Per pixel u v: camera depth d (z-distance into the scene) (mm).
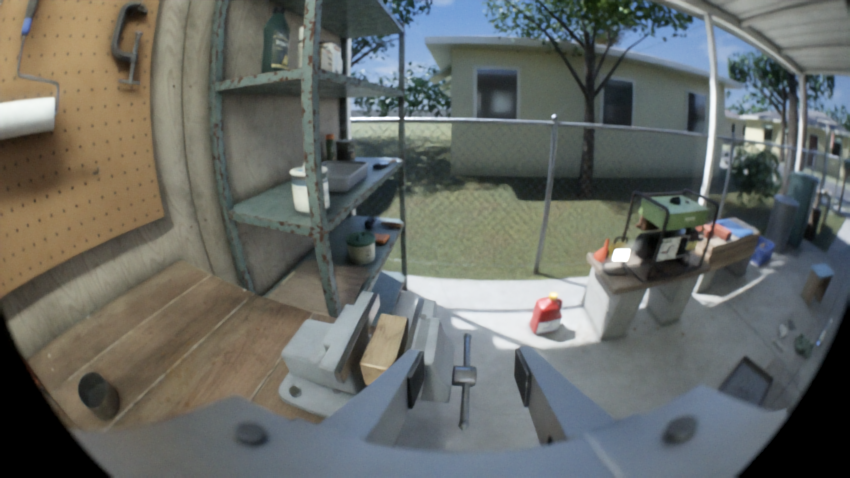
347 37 1482
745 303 690
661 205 957
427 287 1762
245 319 363
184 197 536
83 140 216
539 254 1816
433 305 310
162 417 94
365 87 904
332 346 229
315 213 612
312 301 793
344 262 1136
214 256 626
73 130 187
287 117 1046
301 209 693
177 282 398
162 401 120
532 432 615
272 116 944
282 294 803
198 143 591
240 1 671
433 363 218
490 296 1631
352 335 251
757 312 526
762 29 807
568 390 55
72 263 153
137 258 351
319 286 885
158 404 110
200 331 294
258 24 789
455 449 588
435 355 229
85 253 198
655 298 1128
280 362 289
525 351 98
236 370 246
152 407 98
